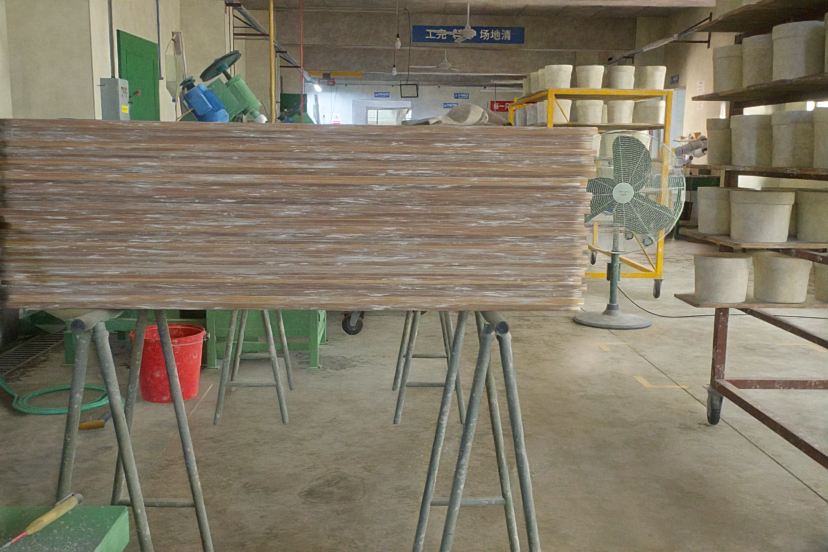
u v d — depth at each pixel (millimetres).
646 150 4994
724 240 2720
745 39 2655
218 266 1714
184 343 3450
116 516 1052
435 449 2120
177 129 1669
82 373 1702
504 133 1697
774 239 2672
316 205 1703
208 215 1697
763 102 2850
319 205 1703
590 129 1701
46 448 2942
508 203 1712
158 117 7549
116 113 5045
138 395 3582
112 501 2121
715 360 3219
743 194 2680
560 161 1704
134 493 1734
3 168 1668
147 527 1755
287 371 3684
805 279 2968
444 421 2110
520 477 1768
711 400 3267
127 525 1084
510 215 1719
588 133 1702
